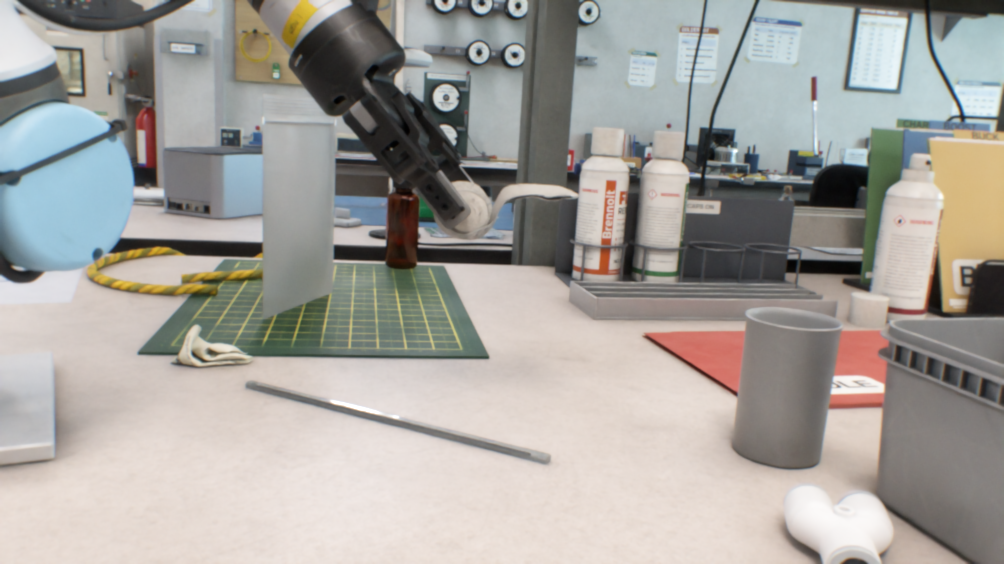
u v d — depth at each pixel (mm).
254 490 471
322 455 523
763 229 1211
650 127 4382
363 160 3610
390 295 974
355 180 4193
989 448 418
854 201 2996
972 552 431
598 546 431
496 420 601
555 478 510
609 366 751
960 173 1071
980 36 4574
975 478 427
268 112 795
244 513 444
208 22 3844
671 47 4309
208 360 682
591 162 1094
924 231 965
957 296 1045
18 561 386
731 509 482
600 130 1086
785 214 1211
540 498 482
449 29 4110
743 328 926
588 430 593
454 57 4143
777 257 1224
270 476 489
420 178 578
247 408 596
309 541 419
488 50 4065
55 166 427
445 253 1359
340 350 742
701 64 4353
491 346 794
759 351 541
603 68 4275
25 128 410
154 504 448
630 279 1159
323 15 585
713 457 557
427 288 1024
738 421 564
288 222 838
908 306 984
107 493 457
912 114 4607
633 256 1149
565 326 888
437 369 713
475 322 882
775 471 540
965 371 427
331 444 541
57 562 387
